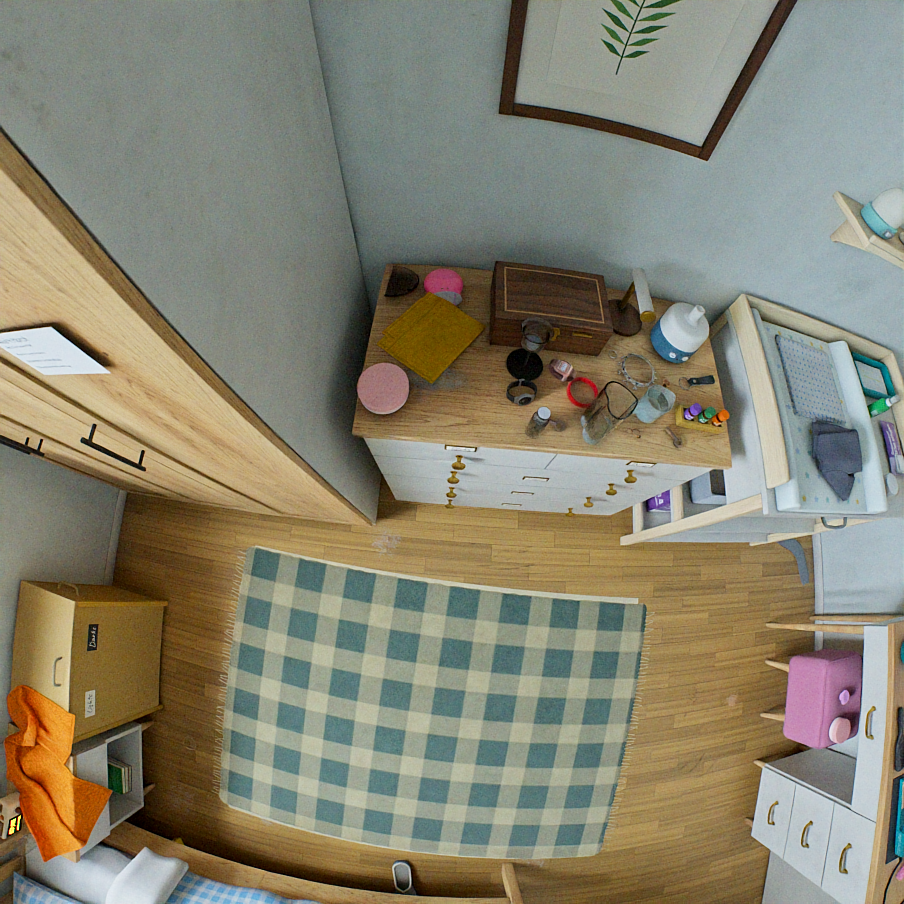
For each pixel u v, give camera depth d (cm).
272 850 114.6
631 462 90.3
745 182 58.2
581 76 45.9
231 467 81.5
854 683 102.6
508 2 36.1
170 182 25.3
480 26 40.2
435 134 61.5
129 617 118.9
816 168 48.8
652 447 84.3
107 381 40.4
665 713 141.2
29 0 8.2
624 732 138.4
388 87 51.5
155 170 23.0
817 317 89.5
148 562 150.6
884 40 24.7
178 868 76.1
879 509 73.2
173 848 91.1
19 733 73.0
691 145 53.1
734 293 91.0
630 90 46.5
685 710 141.3
